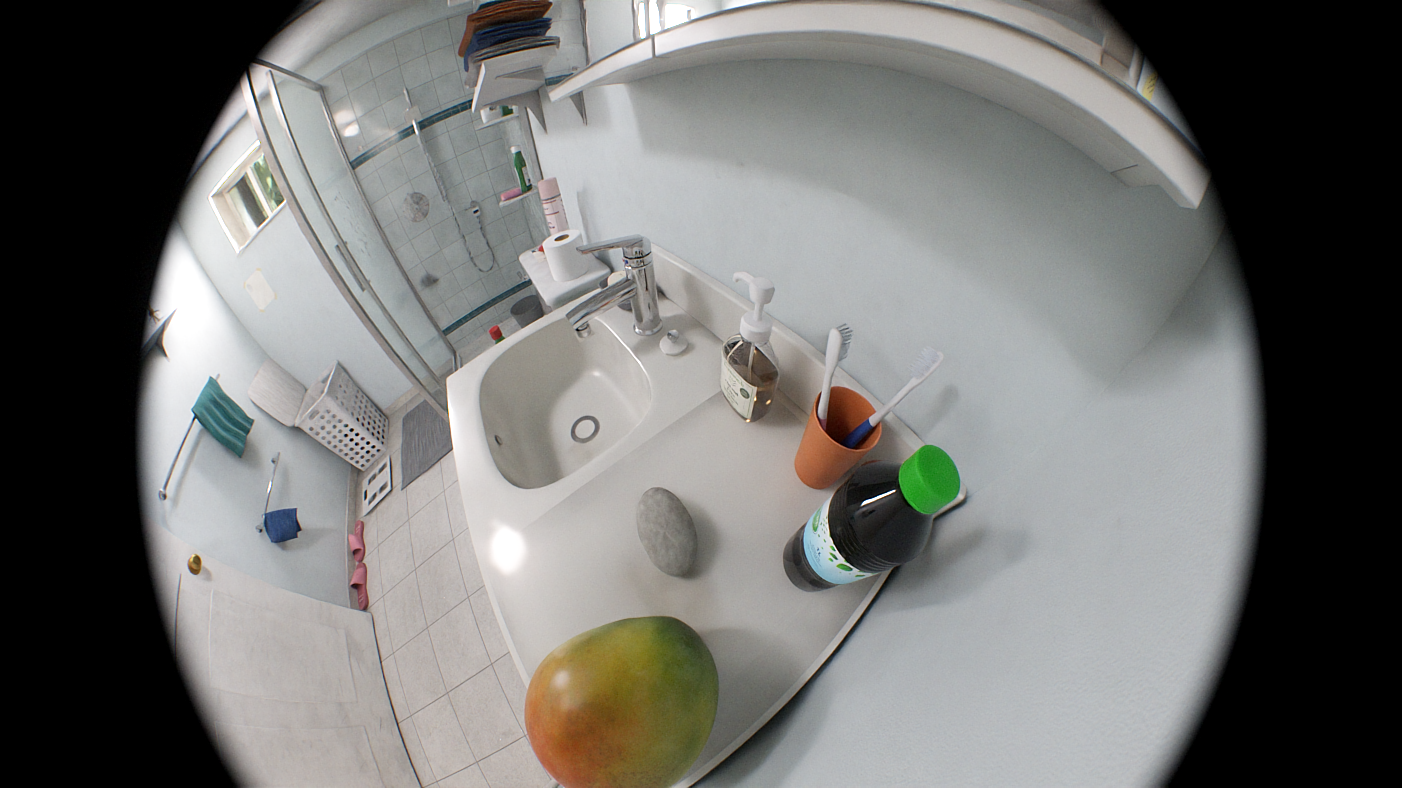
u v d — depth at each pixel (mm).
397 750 462
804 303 310
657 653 161
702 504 316
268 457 488
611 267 729
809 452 284
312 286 650
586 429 537
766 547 291
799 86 157
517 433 502
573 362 586
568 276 662
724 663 231
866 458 322
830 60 122
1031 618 74
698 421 375
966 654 100
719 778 172
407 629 803
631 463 343
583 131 445
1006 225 109
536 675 152
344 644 538
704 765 179
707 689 159
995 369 165
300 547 565
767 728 207
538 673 153
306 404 812
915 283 194
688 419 377
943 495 103
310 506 714
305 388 839
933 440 250
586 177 555
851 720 137
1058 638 52
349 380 1061
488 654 822
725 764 190
